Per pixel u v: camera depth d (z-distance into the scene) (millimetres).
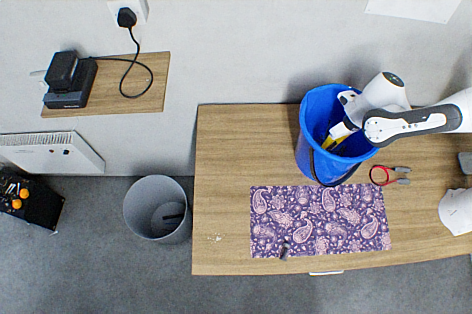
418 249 955
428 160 1093
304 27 848
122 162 1804
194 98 1196
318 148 826
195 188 1065
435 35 828
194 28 854
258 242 985
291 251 970
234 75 1066
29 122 1320
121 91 868
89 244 1832
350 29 844
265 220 1014
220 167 1095
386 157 1102
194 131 1452
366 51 929
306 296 1696
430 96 1147
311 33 870
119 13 681
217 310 1673
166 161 1793
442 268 1717
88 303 1677
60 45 874
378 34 853
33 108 1208
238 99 1207
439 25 786
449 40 839
